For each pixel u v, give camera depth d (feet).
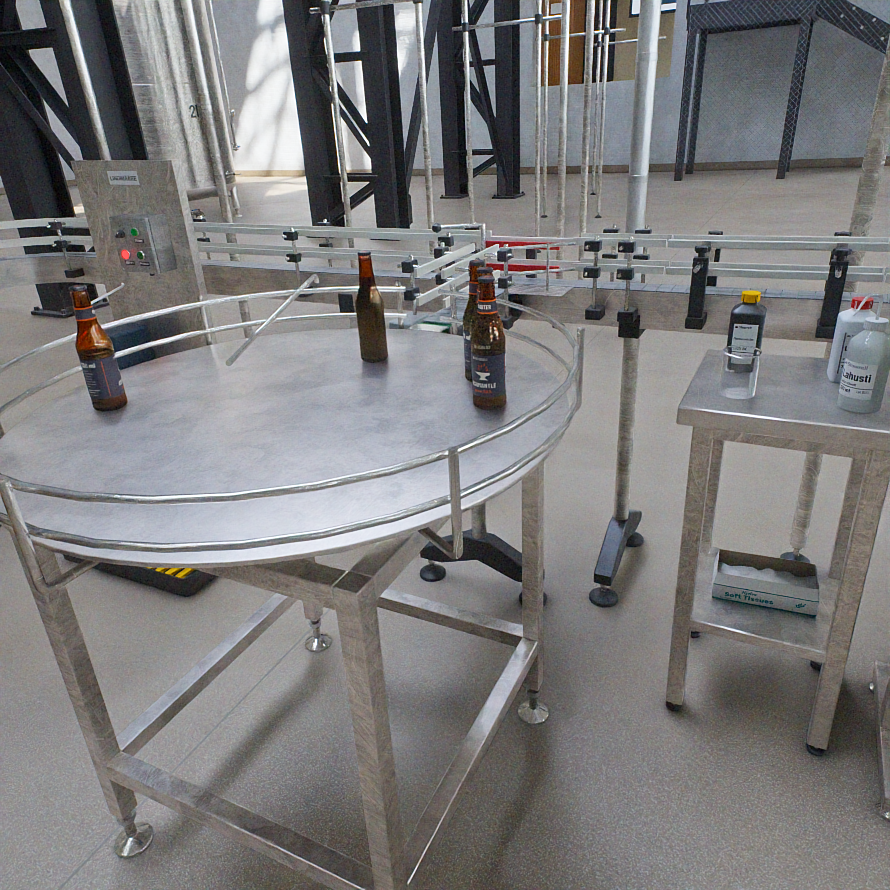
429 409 4.163
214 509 3.232
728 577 5.690
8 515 2.827
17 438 4.088
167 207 7.371
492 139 35.774
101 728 4.729
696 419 4.805
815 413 4.612
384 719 3.394
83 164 7.646
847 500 5.654
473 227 6.798
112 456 3.804
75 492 2.743
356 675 3.212
